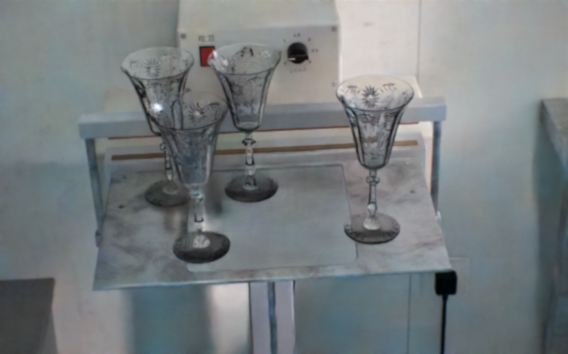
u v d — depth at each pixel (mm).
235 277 1217
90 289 1928
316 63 1479
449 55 1726
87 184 1816
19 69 1702
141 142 1479
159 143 1475
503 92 1765
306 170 1405
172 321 1974
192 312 1966
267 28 1449
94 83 1721
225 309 1966
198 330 1988
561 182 1861
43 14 1657
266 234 1286
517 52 1730
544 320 2016
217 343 2006
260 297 1730
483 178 1849
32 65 1699
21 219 1845
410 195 1348
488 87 1759
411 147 1425
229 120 1390
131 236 1290
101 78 1717
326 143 1440
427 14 1688
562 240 1826
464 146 1814
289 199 1348
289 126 1399
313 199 1347
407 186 1366
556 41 1723
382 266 1226
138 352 2008
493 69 1743
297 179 1387
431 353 2044
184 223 1310
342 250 1254
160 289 1936
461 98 1767
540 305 1998
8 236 1862
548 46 1727
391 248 1255
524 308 1999
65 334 1978
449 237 1909
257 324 1758
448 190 1858
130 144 1475
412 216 1309
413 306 1984
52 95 1728
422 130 1485
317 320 1990
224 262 1241
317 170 1404
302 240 1273
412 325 2007
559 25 1709
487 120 1791
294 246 1264
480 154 1824
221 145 1444
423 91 1757
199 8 1499
